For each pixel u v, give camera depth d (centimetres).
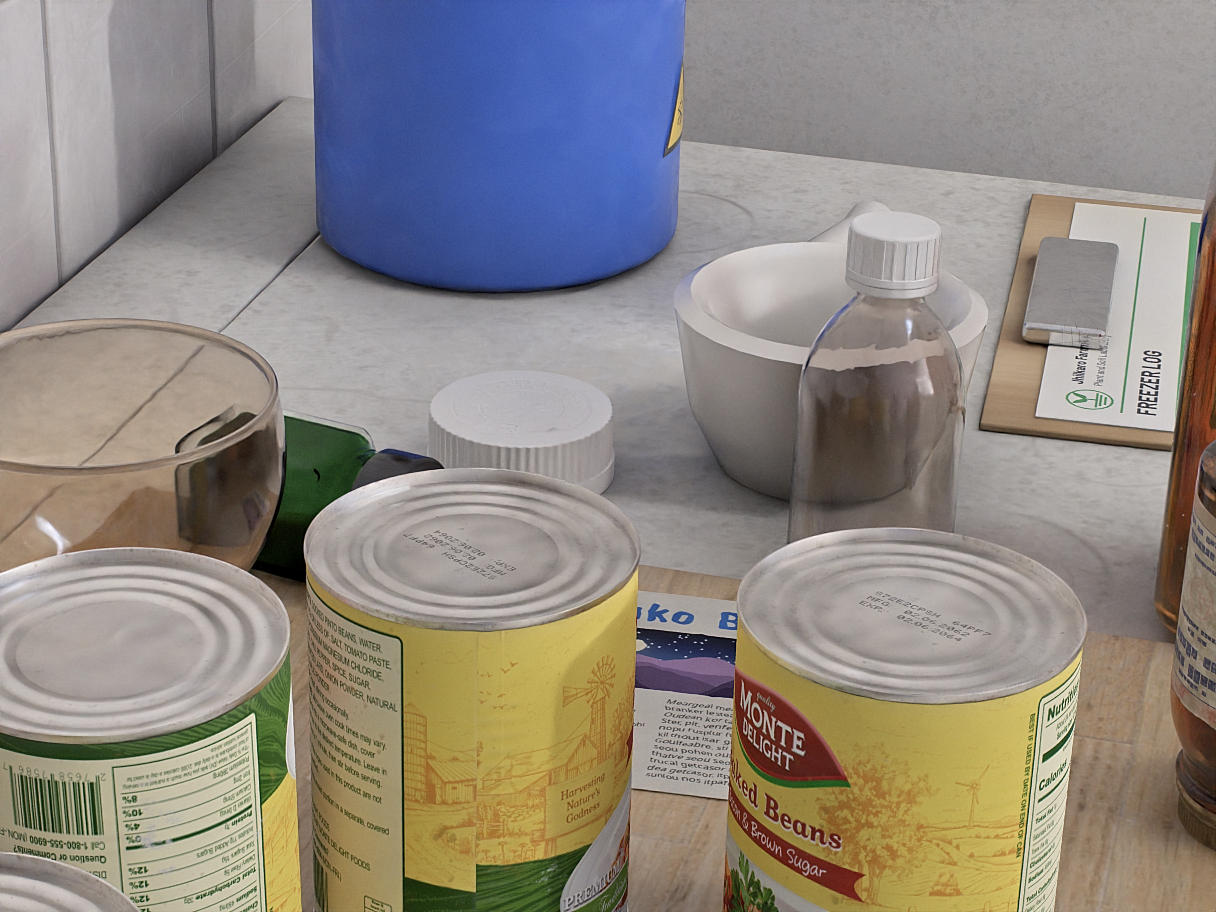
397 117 100.8
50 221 102.7
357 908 64.4
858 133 122.8
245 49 119.1
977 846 59.7
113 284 103.5
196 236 108.1
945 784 58.8
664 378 97.1
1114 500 89.5
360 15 100.2
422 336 99.9
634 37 100.8
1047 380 96.9
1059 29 118.5
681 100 105.6
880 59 121.1
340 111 102.8
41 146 101.2
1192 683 69.6
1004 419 94.1
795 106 123.0
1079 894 69.4
